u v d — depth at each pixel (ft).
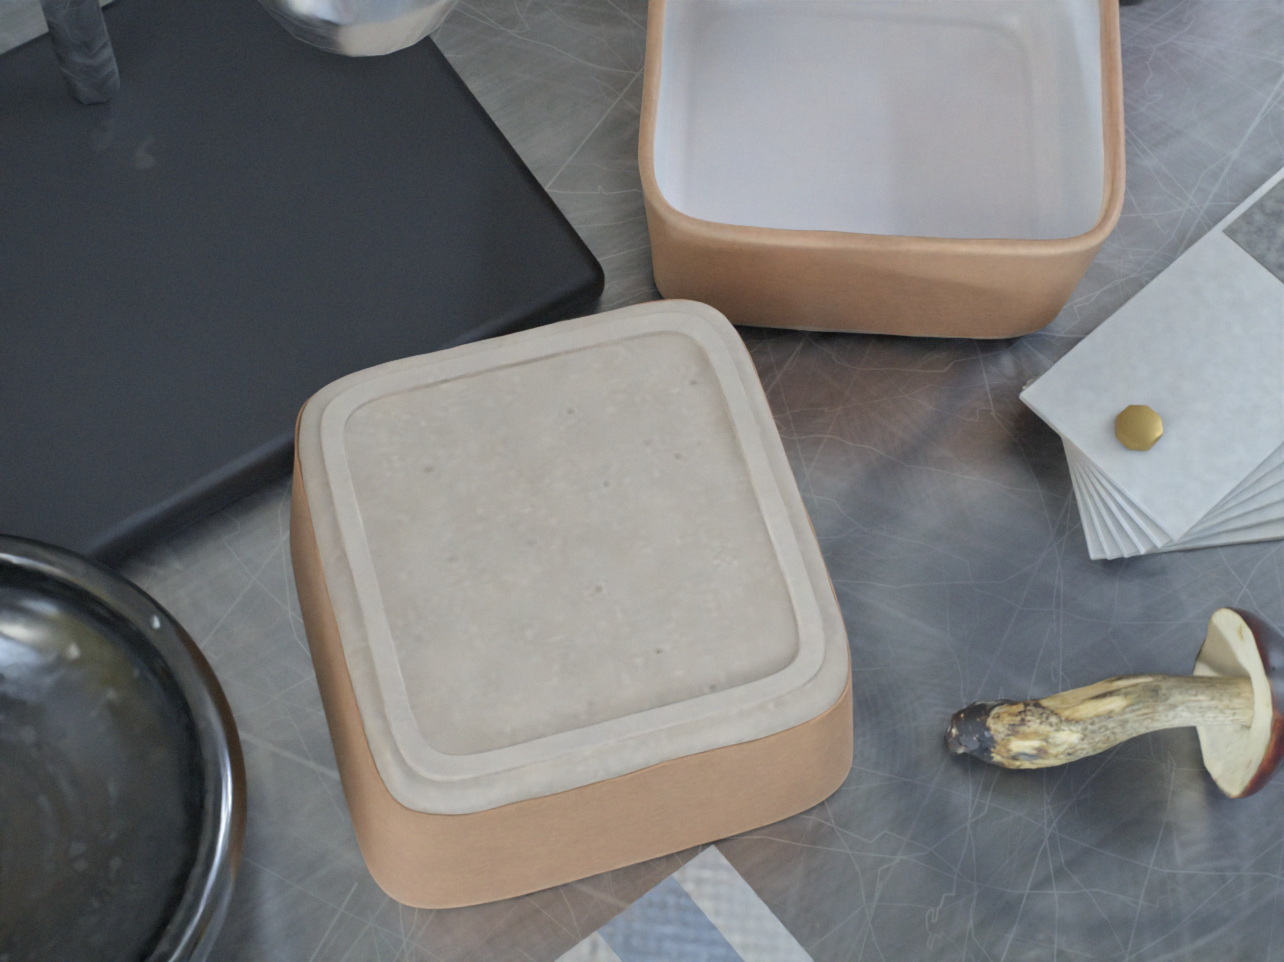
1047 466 1.567
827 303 1.545
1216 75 1.724
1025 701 1.450
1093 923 1.422
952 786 1.459
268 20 1.662
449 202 1.597
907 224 1.628
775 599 1.345
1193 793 1.464
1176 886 1.435
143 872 1.345
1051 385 1.547
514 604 1.337
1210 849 1.447
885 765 1.464
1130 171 1.681
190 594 1.497
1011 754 1.441
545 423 1.392
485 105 1.684
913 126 1.666
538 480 1.375
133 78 1.634
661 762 1.310
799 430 1.571
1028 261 1.473
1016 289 1.513
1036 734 1.427
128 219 1.580
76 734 1.390
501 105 1.684
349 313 1.553
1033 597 1.520
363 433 1.384
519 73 1.698
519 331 1.568
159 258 1.567
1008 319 1.561
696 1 1.698
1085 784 1.463
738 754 1.328
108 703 1.391
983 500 1.553
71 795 1.377
